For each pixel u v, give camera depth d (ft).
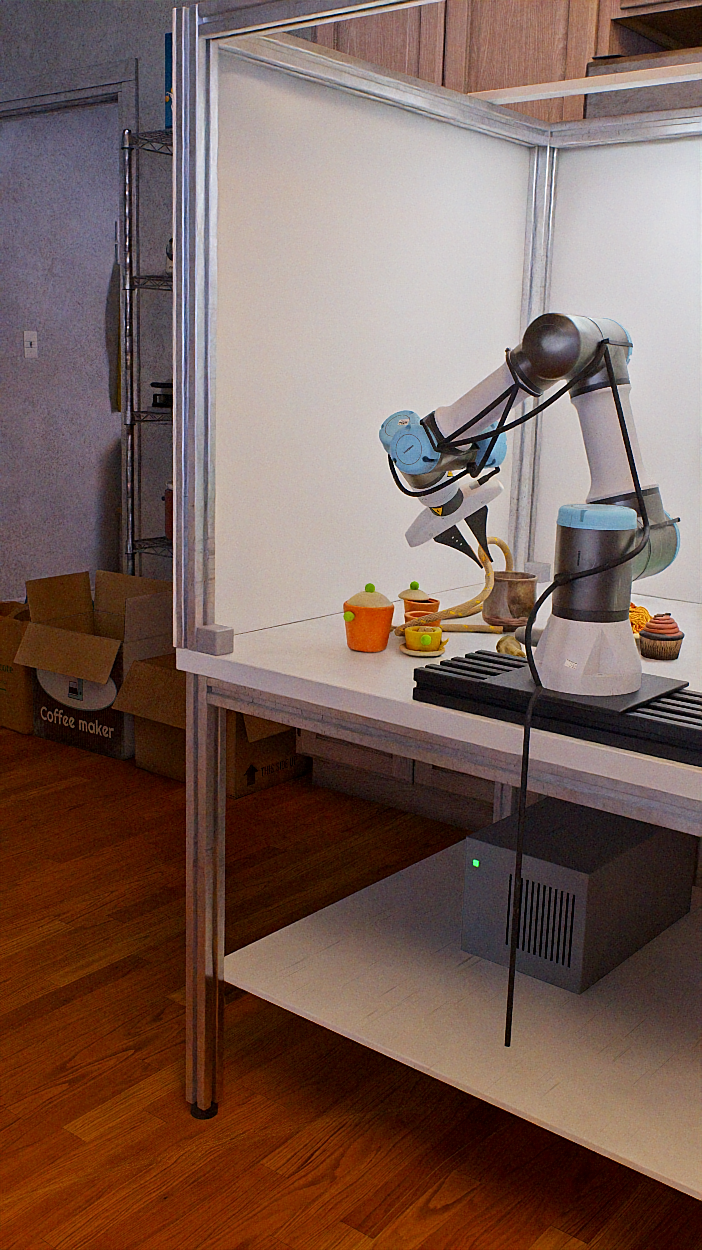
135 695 11.203
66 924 8.363
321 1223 5.524
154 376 14.248
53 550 18.426
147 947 8.071
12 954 7.920
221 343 5.710
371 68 6.023
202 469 5.561
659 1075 5.399
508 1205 5.682
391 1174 5.874
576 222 7.462
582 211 7.427
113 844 9.768
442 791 10.044
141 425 14.502
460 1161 5.987
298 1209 5.611
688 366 7.152
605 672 4.584
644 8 8.125
